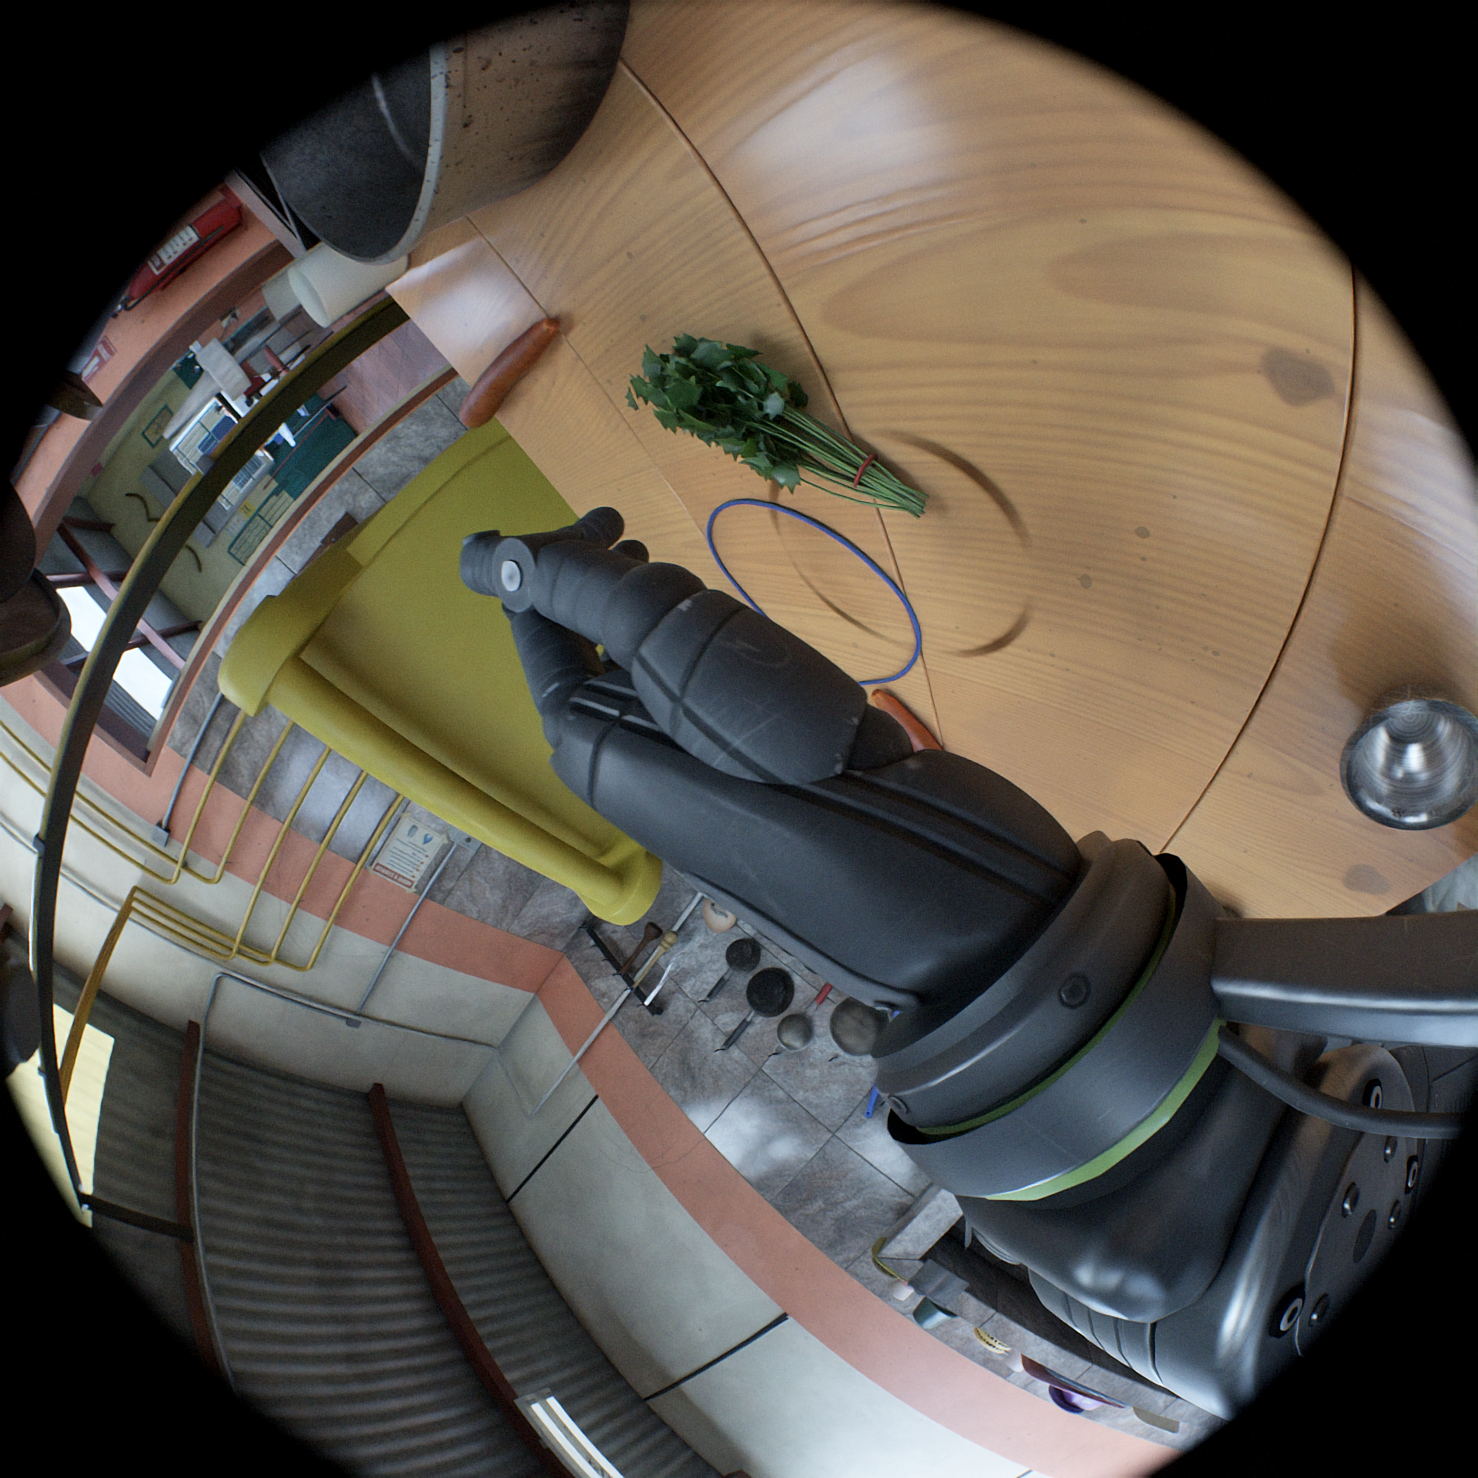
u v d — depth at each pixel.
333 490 0.844
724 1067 1.492
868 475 0.147
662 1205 1.309
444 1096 1.845
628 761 0.064
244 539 2.793
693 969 1.771
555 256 0.109
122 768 0.545
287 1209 0.629
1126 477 0.089
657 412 0.145
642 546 0.124
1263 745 0.110
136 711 1.353
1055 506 0.117
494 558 0.070
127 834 0.569
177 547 0.239
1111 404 0.074
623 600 0.061
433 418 0.951
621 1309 1.059
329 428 2.967
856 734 0.059
